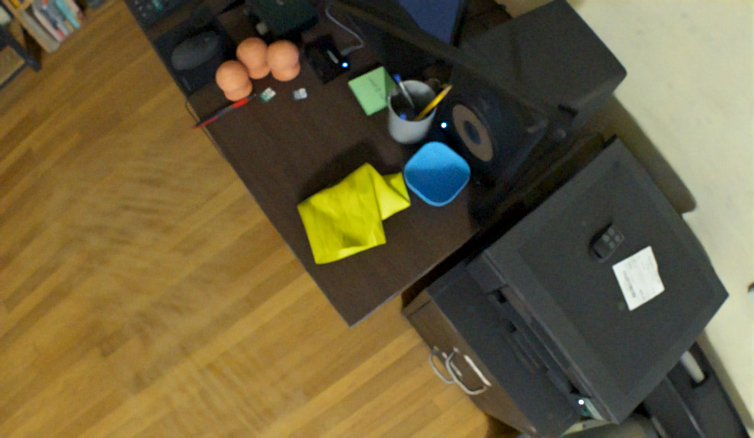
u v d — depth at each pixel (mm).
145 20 973
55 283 1576
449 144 919
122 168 1686
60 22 1746
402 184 881
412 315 1352
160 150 1703
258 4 943
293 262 1610
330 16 985
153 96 1759
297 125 926
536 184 903
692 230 963
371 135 922
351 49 957
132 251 1611
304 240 873
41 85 1785
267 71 947
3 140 1721
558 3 693
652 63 790
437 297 910
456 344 1008
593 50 672
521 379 873
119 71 1791
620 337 720
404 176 903
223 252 1614
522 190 899
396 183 878
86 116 1742
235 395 1500
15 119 1746
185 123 1729
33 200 1654
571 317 728
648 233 762
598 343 718
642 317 727
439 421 1488
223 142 918
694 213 926
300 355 1536
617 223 766
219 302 1574
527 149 728
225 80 868
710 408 1003
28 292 1564
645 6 712
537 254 753
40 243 1612
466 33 964
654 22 718
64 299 1562
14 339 1516
